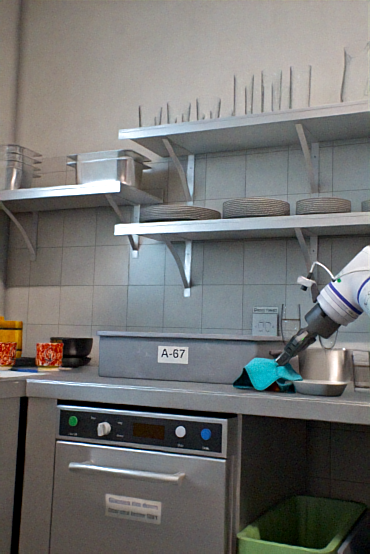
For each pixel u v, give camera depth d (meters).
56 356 2.040
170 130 2.004
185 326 2.246
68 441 1.632
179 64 2.365
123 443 1.558
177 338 1.759
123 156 2.171
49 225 2.535
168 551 1.481
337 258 2.048
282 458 1.801
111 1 2.521
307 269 2.033
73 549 1.585
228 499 1.459
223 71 2.287
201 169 2.282
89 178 2.216
